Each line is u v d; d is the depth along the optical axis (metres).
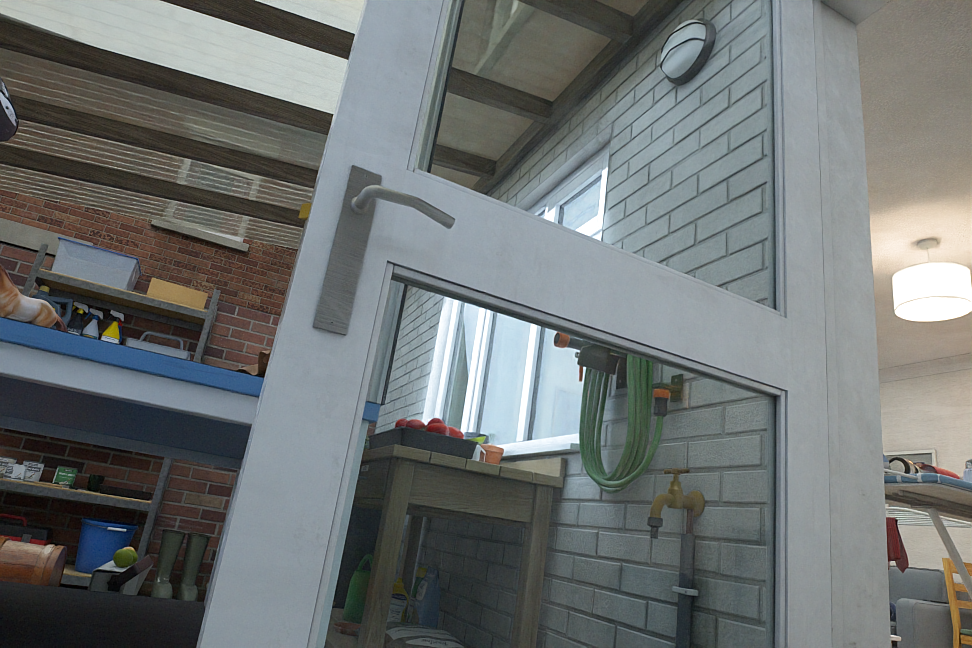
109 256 3.613
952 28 2.026
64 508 3.451
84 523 3.267
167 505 3.669
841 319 1.331
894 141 2.586
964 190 2.818
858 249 1.414
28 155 3.355
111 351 0.809
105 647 1.439
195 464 3.780
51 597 1.890
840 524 1.172
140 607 1.971
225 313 4.060
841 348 1.309
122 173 3.539
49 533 3.232
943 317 3.262
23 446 3.436
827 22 1.586
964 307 3.168
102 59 2.536
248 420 0.873
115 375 0.813
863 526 1.215
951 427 4.690
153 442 2.207
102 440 2.197
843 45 1.593
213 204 3.715
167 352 3.583
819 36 1.532
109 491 3.342
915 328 4.348
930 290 3.047
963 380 4.698
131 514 3.580
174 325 3.911
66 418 1.779
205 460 2.328
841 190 1.439
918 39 2.089
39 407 1.575
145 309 3.807
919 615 3.815
